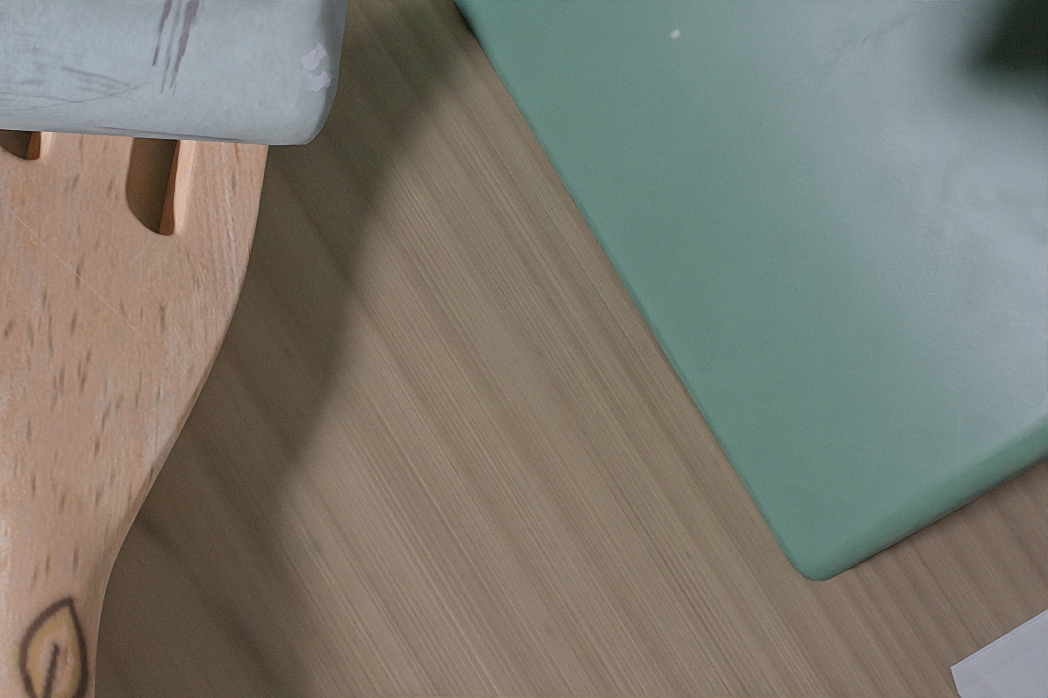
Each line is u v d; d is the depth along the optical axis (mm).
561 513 309
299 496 267
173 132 121
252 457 265
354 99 330
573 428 324
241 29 116
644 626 309
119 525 229
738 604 332
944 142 323
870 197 331
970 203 322
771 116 339
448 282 321
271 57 118
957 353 326
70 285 246
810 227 338
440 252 324
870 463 337
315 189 308
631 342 352
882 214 330
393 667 263
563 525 308
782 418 345
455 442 299
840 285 336
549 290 342
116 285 252
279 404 275
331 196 310
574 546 307
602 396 336
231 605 247
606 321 350
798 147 337
